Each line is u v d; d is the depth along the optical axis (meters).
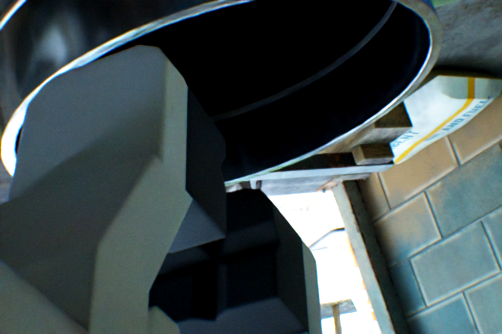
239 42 0.200
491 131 3.192
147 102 0.093
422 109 2.937
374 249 3.617
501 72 3.114
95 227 0.073
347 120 0.178
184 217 0.095
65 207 0.081
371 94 0.173
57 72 0.123
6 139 0.137
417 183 3.493
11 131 0.135
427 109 2.935
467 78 2.928
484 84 2.983
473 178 3.266
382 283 3.560
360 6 0.182
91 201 0.080
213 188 0.098
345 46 0.180
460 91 2.911
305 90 0.184
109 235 0.071
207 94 0.192
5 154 0.142
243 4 0.207
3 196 0.438
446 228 3.381
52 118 0.099
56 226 0.077
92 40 0.120
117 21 0.119
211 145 0.101
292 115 0.185
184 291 0.114
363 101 0.175
